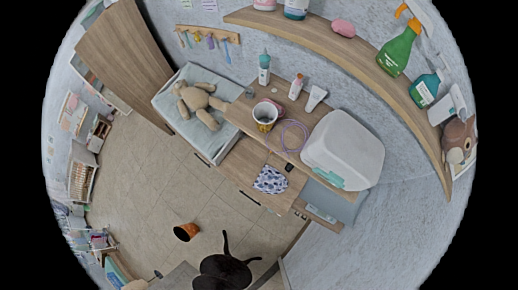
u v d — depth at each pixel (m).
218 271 0.782
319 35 0.203
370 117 0.412
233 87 0.805
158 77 1.064
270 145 0.473
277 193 0.699
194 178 1.548
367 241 0.449
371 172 0.284
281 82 0.566
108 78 0.550
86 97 0.999
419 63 0.129
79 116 0.920
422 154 0.273
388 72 0.174
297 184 0.719
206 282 0.537
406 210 0.321
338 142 0.314
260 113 0.470
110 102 1.306
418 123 0.142
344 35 0.204
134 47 0.631
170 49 0.961
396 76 0.167
